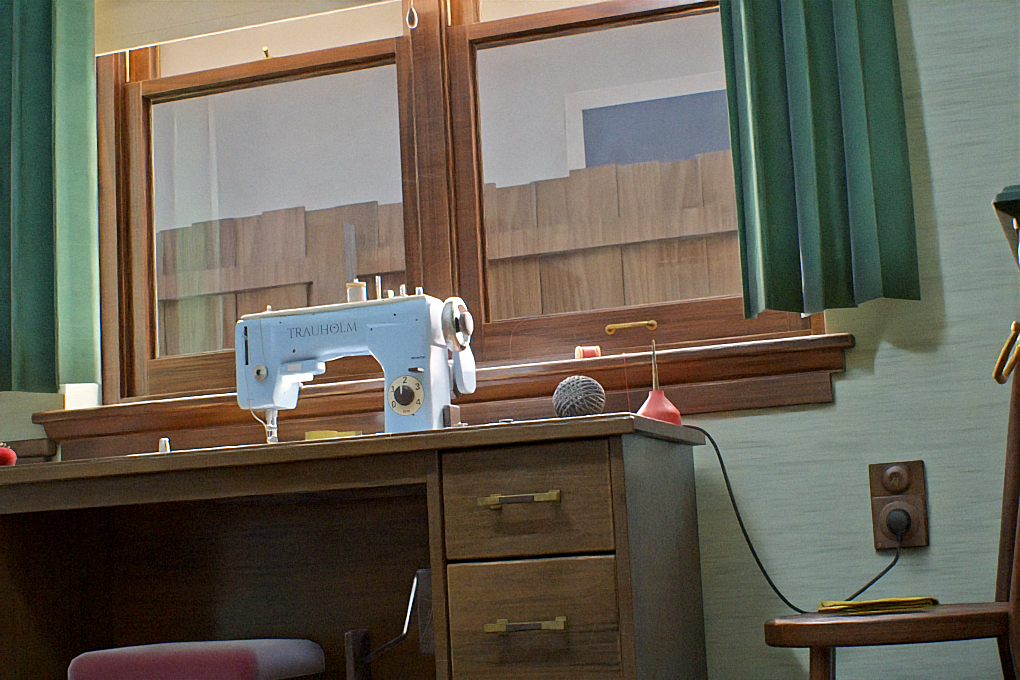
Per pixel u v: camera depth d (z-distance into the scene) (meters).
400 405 2.773
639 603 2.478
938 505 2.815
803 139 2.855
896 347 2.866
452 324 2.769
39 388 3.311
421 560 3.002
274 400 2.861
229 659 2.662
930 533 2.815
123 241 3.564
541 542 2.504
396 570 3.016
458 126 3.353
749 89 2.851
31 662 2.947
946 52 2.888
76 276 3.308
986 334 2.818
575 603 2.477
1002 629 2.333
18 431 3.432
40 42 3.409
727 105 2.916
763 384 2.918
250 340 2.883
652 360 2.843
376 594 3.024
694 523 2.832
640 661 2.456
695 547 2.823
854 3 2.824
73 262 3.309
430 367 2.773
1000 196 1.063
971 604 2.613
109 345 3.532
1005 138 2.840
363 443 2.575
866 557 2.846
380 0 3.346
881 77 2.827
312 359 2.870
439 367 2.806
